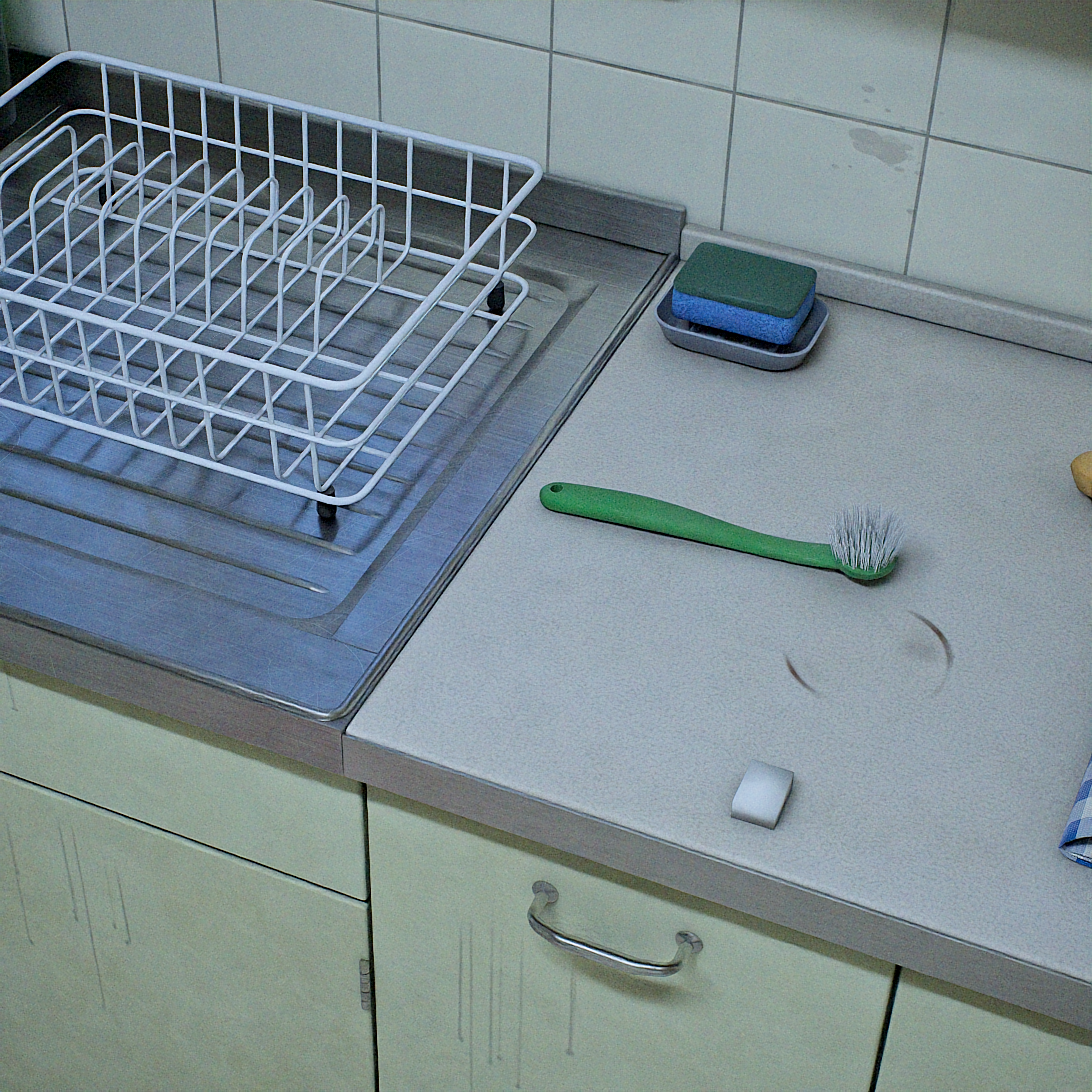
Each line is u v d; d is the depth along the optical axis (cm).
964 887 117.7
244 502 143.0
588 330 159.0
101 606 133.6
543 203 169.2
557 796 122.1
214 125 178.0
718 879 120.0
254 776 135.9
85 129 180.3
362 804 133.4
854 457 147.8
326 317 160.4
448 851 132.4
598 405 151.7
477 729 126.1
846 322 160.9
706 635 133.1
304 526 141.2
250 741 129.9
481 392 153.5
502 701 128.0
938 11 146.9
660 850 120.5
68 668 132.9
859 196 158.2
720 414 151.3
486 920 135.2
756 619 134.4
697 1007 131.8
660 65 158.3
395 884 136.8
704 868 119.9
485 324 160.3
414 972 141.9
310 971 146.9
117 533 140.1
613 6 156.9
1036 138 149.6
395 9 164.8
